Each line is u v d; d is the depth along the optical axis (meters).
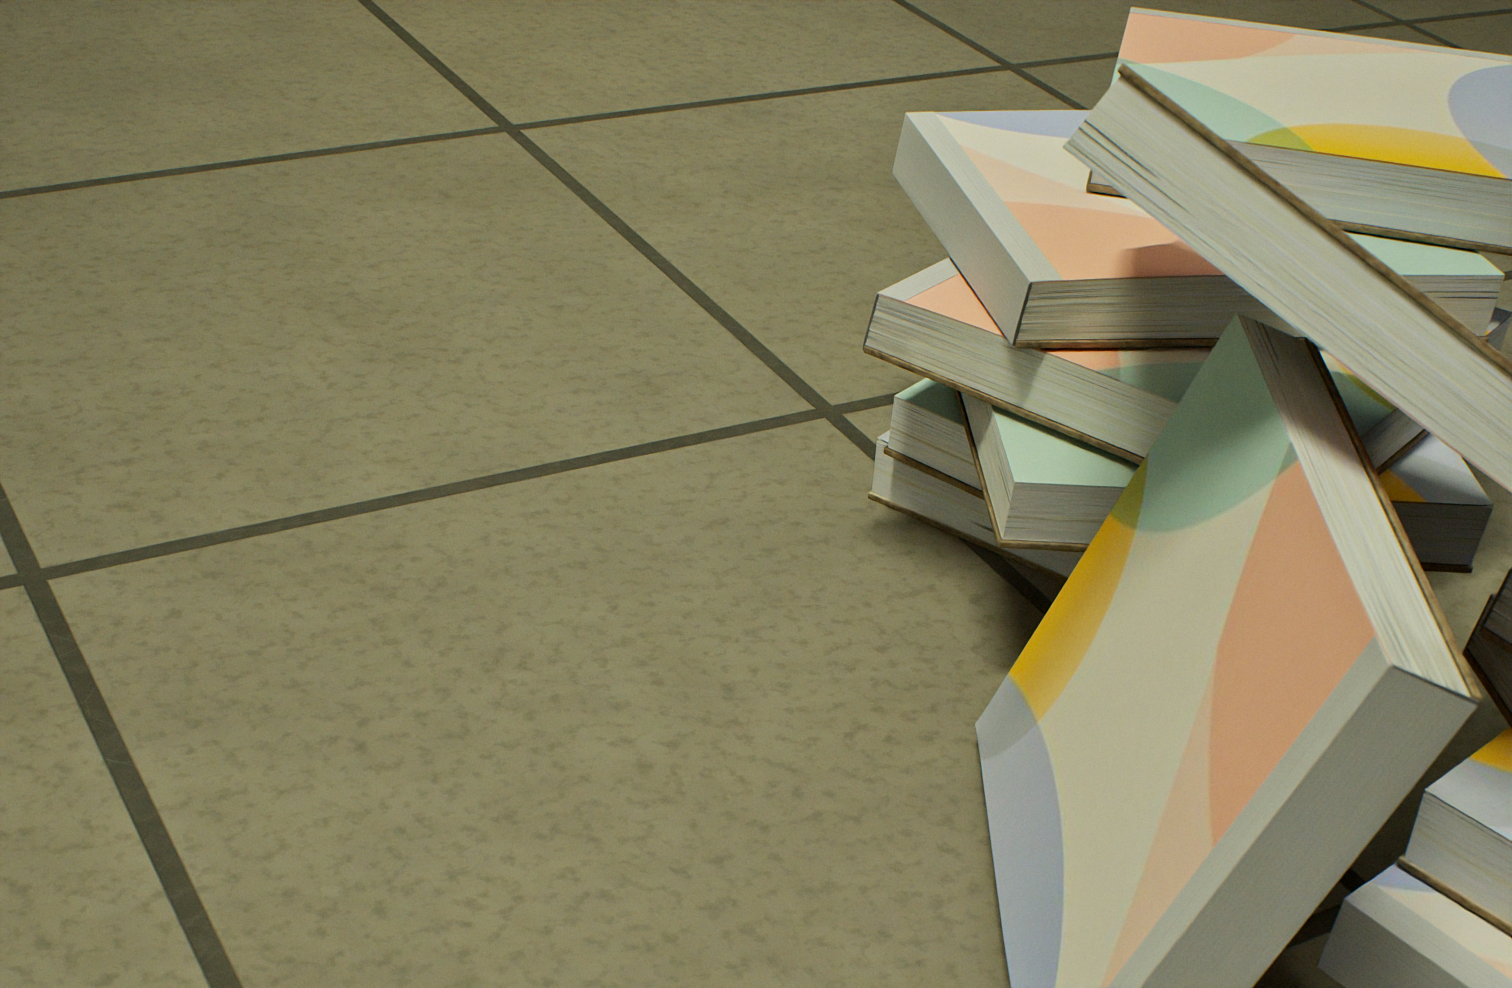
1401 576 0.292
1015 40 0.766
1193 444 0.350
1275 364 0.339
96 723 0.396
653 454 0.495
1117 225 0.426
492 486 0.477
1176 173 0.307
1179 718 0.320
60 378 0.503
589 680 0.419
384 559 0.449
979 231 0.428
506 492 0.476
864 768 0.402
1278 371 0.337
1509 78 0.481
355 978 0.346
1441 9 0.846
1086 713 0.356
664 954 0.356
